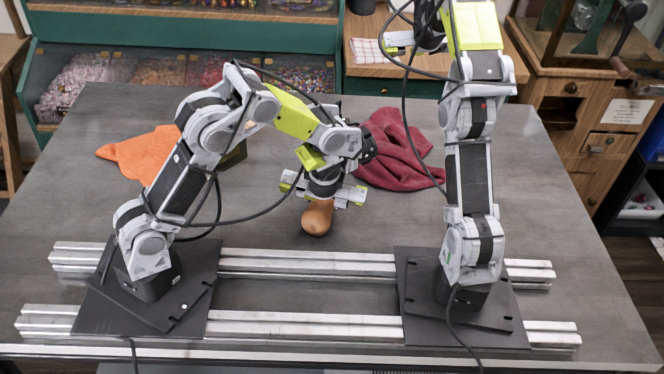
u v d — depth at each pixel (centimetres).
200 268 87.2
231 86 71.9
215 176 73.0
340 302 90.5
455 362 85.1
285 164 116.5
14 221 99.3
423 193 112.4
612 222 224.5
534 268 94.6
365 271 91.3
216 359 87.2
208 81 183.4
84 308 81.2
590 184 199.3
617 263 221.5
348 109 133.9
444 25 76.8
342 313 88.9
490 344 81.1
